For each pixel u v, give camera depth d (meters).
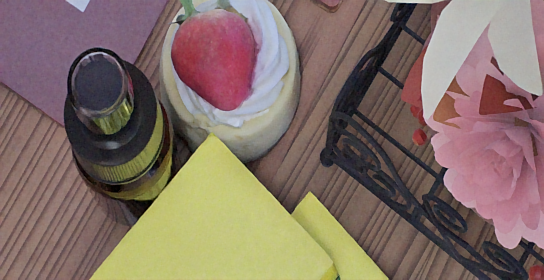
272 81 0.641
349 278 0.639
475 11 0.474
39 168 0.681
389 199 0.659
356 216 0.675
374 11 0.699
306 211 0.647
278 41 0.645
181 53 0.629
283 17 0.699
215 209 0.624
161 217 0.627
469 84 0.494
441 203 0.596
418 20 0.698
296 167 0.681
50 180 0.679
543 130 0.474
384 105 0.688
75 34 0.691
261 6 0.652
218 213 0.623
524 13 0.445
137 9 0.694
